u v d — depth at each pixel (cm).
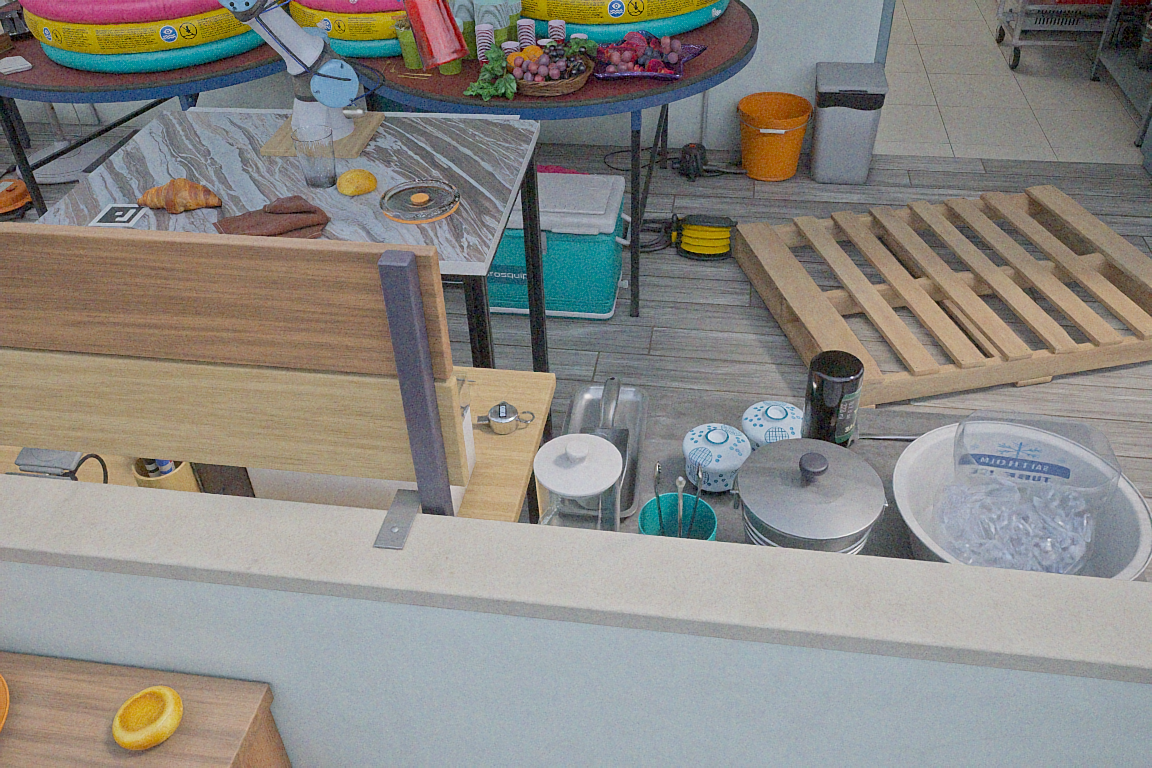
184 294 99.4
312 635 109.3
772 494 111.8
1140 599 97.1
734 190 379.0
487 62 275.6
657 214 365.4
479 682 109.9
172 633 113.3
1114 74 428.9
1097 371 283.9
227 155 203.3
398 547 104.8
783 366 289.8
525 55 269.7
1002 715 99.4
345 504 131.3
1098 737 99.2
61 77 287.7
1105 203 362.9
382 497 129.3
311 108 200.6
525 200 220.9
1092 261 313.9
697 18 301.5
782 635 96.4
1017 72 466.7
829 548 109.3
